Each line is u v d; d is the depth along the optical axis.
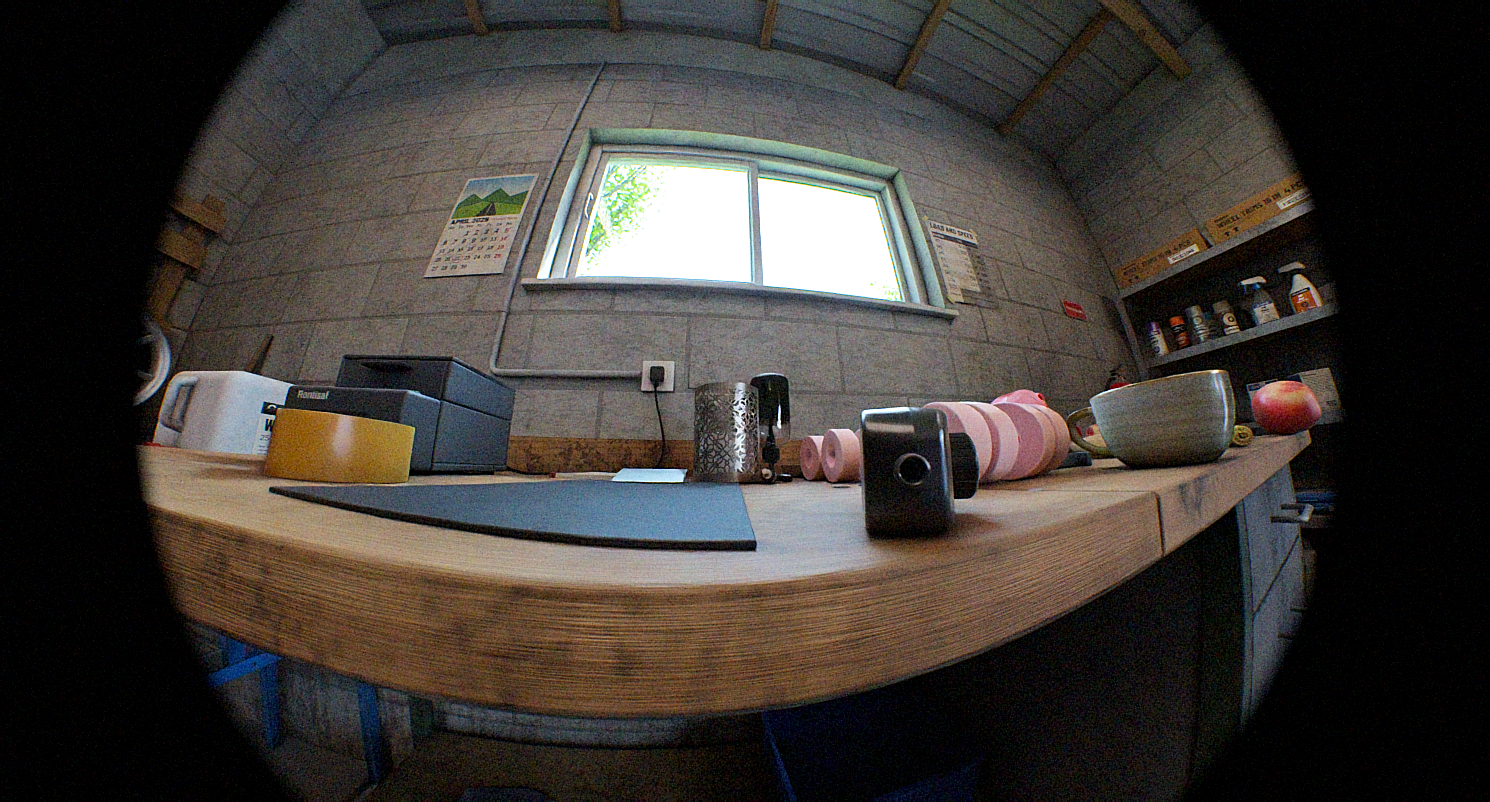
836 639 0.054
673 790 0.420
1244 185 0.637
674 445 0.719
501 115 0.943
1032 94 1.240
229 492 0.059
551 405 0.718
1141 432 0.146
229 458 0.158
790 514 0.139
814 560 0.068
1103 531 0.071
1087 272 1.302
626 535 0.082
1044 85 1.159
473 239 0.784
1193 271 0.848
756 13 1.177
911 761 0.447
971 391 0.923
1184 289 0.985
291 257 0.661
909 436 0.080
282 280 0.639
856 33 1.219
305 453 0.122
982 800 0.324
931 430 0.078
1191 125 0.774
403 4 0.855
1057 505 0.093
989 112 1.459
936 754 0.446
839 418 0.823
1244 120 0.554
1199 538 0.185
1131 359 1.198
